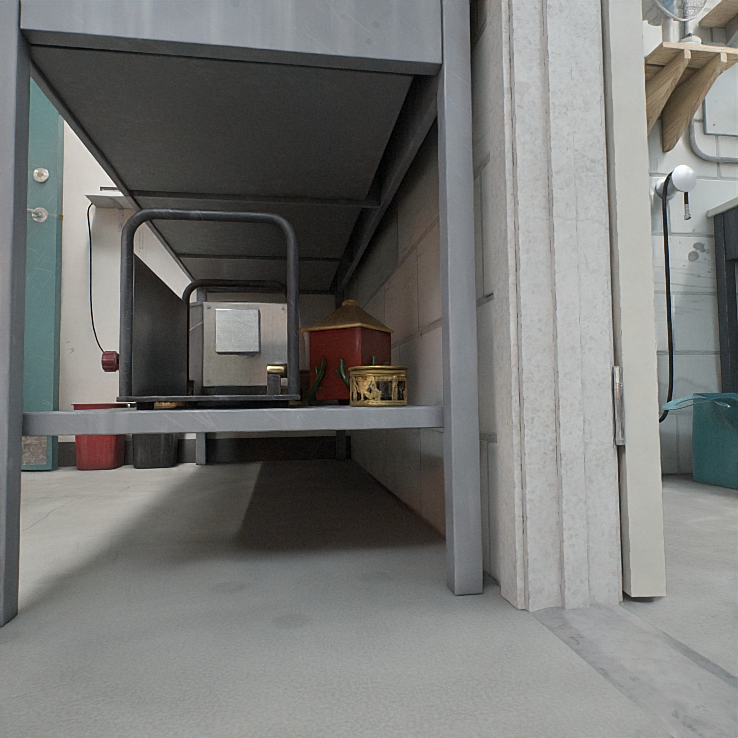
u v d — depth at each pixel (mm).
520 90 703
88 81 816
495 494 772
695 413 1658
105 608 696
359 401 870
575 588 666
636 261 711
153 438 2164
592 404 694
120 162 1092
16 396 674
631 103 722
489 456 794
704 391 1856
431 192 1107
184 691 494
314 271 2033
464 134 761
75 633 622
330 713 456
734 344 1814
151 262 2377
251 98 867
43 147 2161
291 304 823
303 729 435
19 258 683
